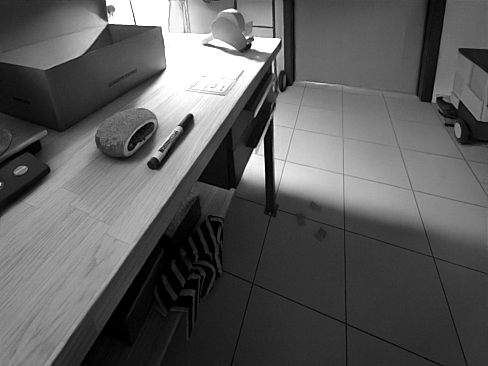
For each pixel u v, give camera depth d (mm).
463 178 1377
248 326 870
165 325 752
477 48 1876
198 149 455
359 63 2315
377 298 920
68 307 251
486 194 1282
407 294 926
